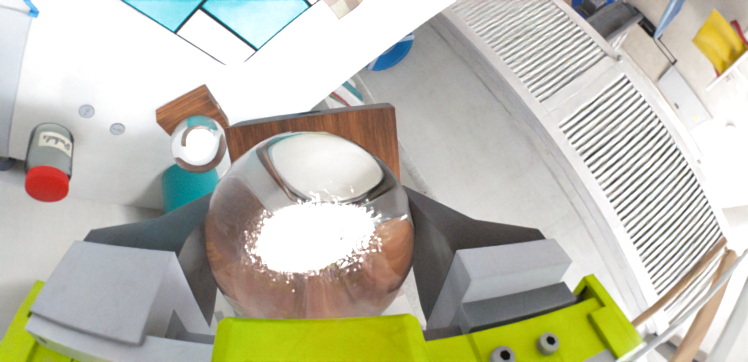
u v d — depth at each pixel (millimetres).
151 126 362
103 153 342
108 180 388
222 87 379
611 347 56
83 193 372
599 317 65
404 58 1554
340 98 764
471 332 68
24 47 158
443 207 111
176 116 346
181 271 69
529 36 1085
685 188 706
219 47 321
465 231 91
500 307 72
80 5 179
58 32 181
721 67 848
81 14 186
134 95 306
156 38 265
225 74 364
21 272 220
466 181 1302
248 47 344
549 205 1122
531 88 1033
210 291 89
